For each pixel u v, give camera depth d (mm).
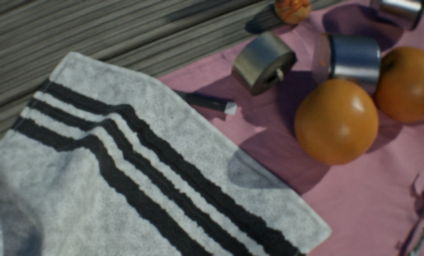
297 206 342
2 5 473
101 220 347
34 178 342
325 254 345
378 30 475
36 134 385
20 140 380
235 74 399
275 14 478
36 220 309
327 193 372
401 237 353
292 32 464
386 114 395
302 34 463
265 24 470
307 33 462
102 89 411
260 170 373
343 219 361
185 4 480
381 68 386
